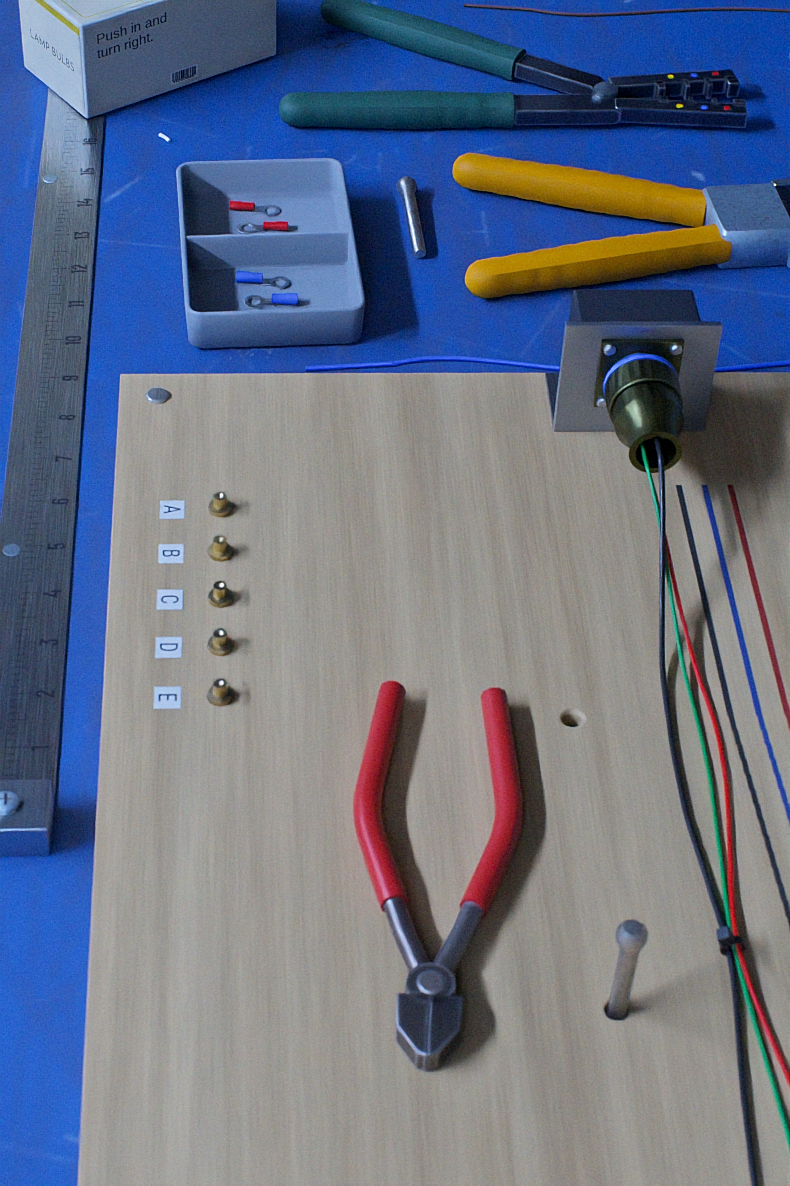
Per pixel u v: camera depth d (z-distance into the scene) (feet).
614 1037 2.145
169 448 2.756
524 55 3.529
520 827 2.310
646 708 2.467
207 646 2.505
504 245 3.209
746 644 2.548
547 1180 2.027
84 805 2.406
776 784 2.393
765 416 2.854
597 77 3.489
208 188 3.245
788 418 2.853
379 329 3.050
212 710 2.437
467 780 2.379
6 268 3.117
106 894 2.245
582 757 2.410
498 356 3.017
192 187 3.241
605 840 2.326
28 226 3.193
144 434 2.774
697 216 3.224
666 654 2.531
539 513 2.698
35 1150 2.093
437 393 2.859
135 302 3.071
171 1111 2.063
